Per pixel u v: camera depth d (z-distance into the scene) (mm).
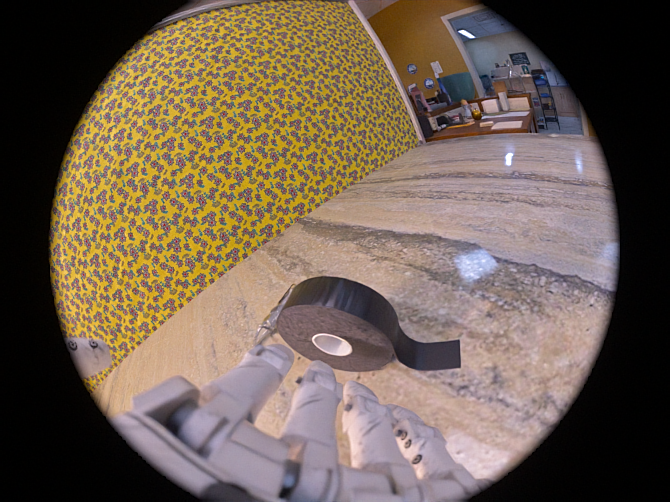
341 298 124
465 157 471
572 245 131
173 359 270
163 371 250
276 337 235
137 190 346
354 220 422
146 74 271
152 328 398
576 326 82
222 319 318
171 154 378
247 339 251
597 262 96
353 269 287
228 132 443
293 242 464
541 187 229
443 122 969
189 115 378
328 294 127
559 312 101
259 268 427
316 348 152
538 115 2528
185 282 443
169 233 408
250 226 518
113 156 287
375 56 633
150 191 366
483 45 3453
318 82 540
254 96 455
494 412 82
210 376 213
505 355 109
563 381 63
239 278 431
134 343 365
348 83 595
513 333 118
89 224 274
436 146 687
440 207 321
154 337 372
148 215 372
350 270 288
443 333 154
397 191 457
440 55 2227
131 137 305
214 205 460
